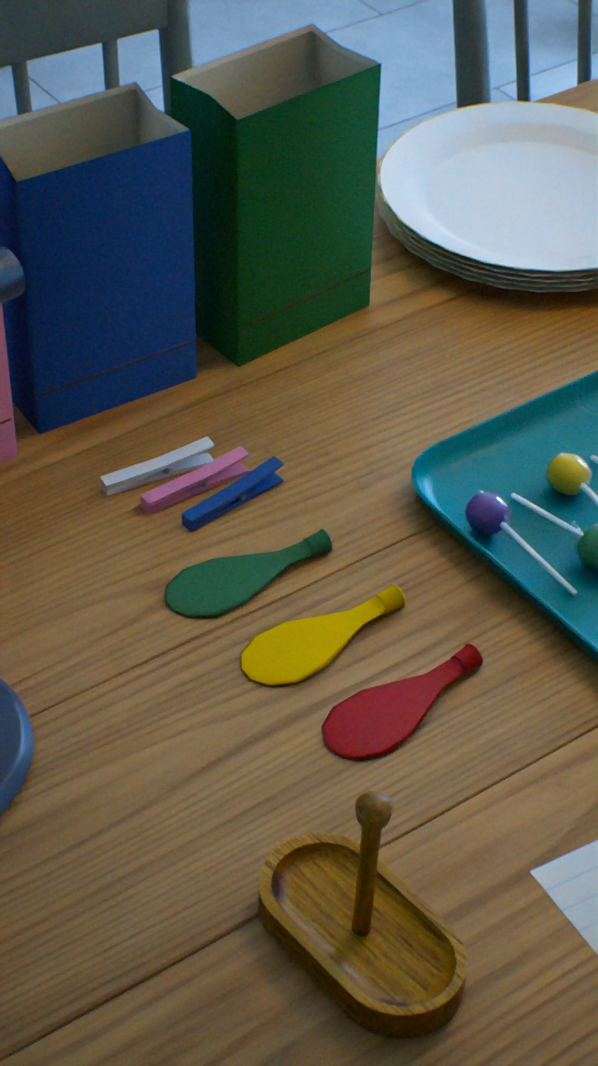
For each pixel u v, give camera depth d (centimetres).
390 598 111.3
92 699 106.6
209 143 121.4
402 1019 89.8
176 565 114.8
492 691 107.6
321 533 115.1
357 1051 90.3
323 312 132.0
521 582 111.6
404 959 92.5
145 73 311.7
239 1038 90.7
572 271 133.7
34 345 119.2
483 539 116.5
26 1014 91.5
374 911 94.6
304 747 104.3
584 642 108.3
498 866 98.5
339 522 117.9
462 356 130.7
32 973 93.2
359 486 120.4
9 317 121.4
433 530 117.5
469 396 127.4
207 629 110.8
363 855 89.4
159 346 124.9
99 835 99.5
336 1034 90.9
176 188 118.1
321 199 125.8
